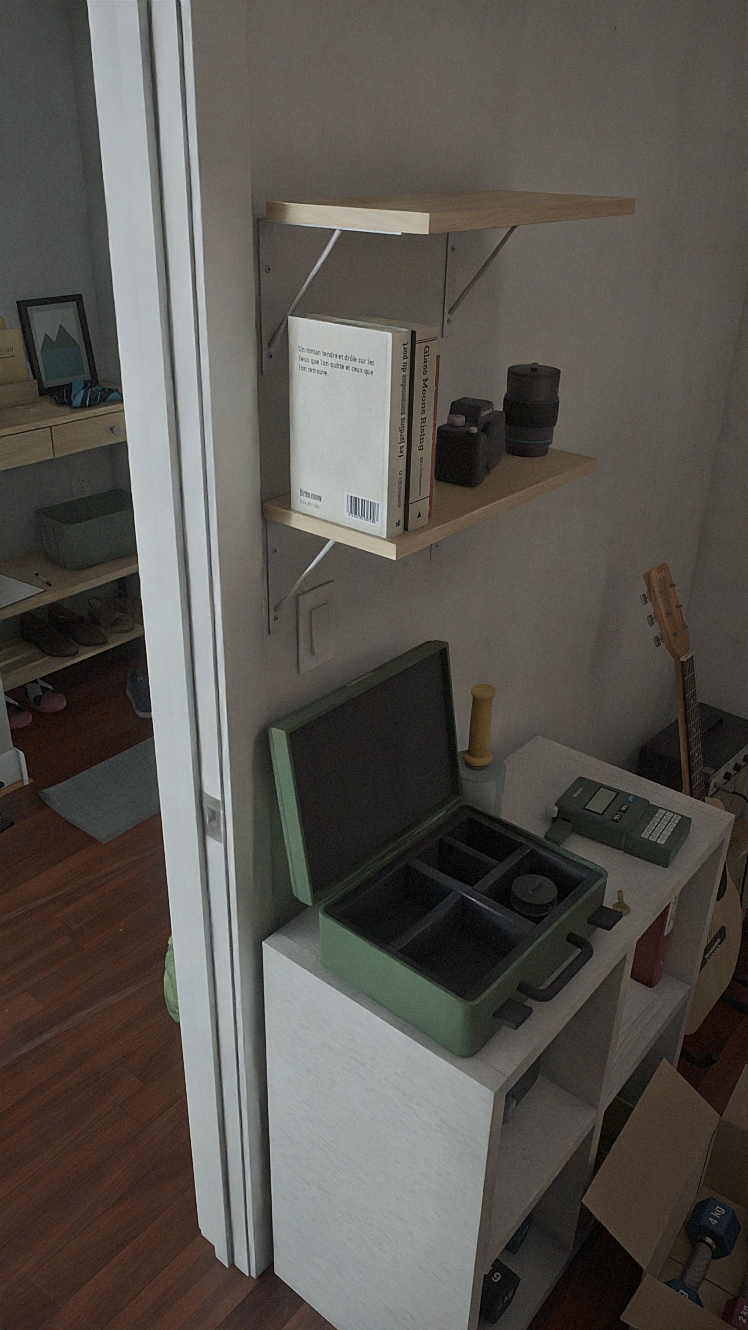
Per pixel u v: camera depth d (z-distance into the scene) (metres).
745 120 1.868
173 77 0.933
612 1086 1.667
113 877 2.713
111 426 3.304
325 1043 1.412
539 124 1.379
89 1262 1.793
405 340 0.994
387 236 1.213
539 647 1.891
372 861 1.429
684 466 2.164
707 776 2.201
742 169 1.924
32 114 3.114
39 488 3.549
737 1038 2.271
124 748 3.277
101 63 0.985
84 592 3.845
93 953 2.462
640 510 2.056
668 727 2.366
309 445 1.105
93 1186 1.922
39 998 2.332
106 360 3.566
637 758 2.525
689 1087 1.867
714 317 2.040
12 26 2.986
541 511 1.730
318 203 1.000
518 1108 1.625
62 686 3.630
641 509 2.058
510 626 1.774
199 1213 1.829
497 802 1.602
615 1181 1.676
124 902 2.627
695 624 2.462
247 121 0.985
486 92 1.271
